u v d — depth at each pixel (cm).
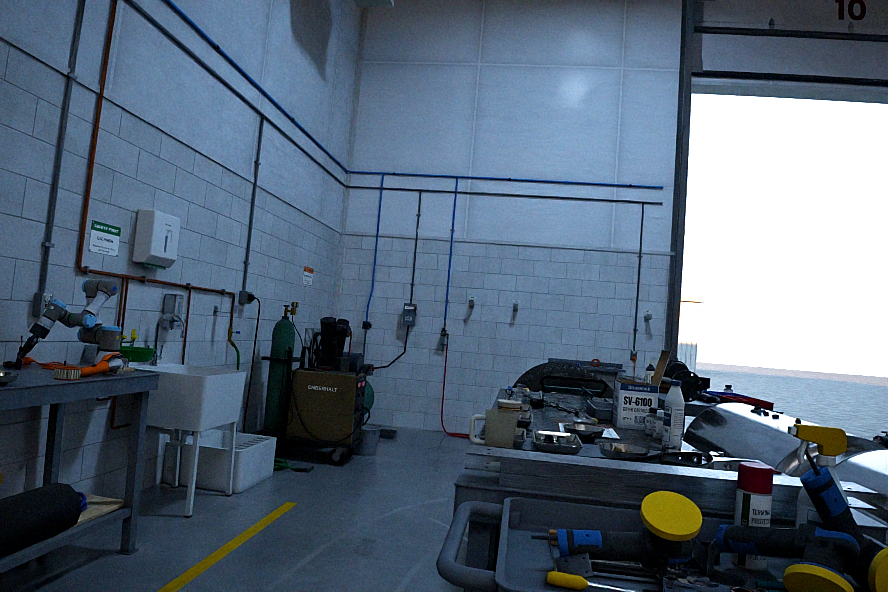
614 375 711.0
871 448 229.5
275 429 527.7
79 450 327.7
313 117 641.9
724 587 99.7
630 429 240.8
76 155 309.3
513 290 733.9
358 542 333.2
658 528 97.2
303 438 516.0
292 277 620.1
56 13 286.0
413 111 766.2
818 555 92.1
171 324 397.8
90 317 272.8
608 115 732.3
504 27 757.5
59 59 291.2
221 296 476.3
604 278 720.1
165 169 388.8
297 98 594.8
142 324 377.6
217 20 434.6
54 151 294.0
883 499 169.8
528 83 748.5
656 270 712.4
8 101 263.8
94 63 315.7
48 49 283.6
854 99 713.2
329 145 699.4
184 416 350.3
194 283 435.2
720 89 727.8
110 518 271.5
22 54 268.7
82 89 308.9
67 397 234.5
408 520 380.1
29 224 282.4
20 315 281.2
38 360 294.4
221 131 455.3
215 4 429.7
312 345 599.5
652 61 729.3
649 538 102.9
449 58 764.5
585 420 245.3
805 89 702.0
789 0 706.6
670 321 706.1
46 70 283.8
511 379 727.1
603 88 735.3
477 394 731.4
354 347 756.1
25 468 289.8
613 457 152.4
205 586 260.2
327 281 731.0
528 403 285.5
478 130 753.1
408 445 628.5
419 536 351.9
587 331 718.7
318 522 360.8
